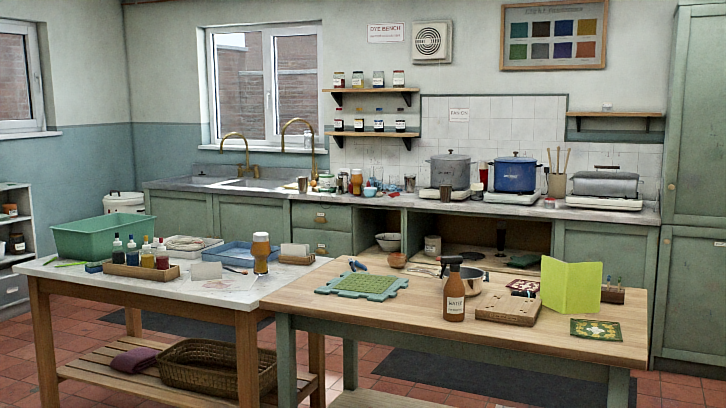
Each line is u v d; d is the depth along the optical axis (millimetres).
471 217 4422
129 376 2922
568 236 3595
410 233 4101
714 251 3293
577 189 3714
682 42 3188
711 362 3381
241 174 5142
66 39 4963
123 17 5483
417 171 4566
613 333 1912
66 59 4976
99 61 5276
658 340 3476
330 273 2586
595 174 3694
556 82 4069
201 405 2645
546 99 4104
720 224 3253
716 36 3129
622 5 3834
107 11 5318
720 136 3194
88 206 5275
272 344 3958
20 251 4499
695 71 3193
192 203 4716
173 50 5319
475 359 2009
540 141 4165
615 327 1957
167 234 4872
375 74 4587
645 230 3410
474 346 2003
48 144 4878
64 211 5057
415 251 4220
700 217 3287
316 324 2244
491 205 3795
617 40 3878
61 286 2768
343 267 2675
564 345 1835
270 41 5015
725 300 3310
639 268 3463
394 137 4603
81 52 5103
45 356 2891
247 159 5091
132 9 5430
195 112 5330
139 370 2968
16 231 4600
